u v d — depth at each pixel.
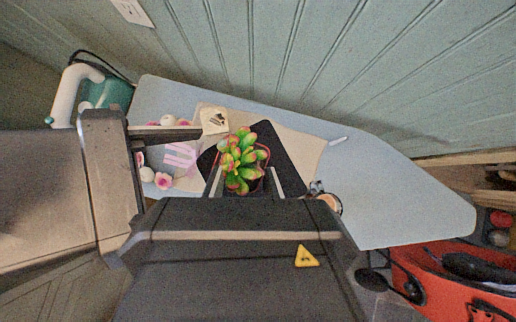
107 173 0.108
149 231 0.069
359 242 0.474
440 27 0.231
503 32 0.217
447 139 0.516
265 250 0.067
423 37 0.249
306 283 0.058
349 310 0.052
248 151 0.150
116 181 0.109
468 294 0.698
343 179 0.489
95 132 0.109
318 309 0.051
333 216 0.082
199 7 0.299
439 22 0.225
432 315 0.792
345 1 0.230
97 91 0.457
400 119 0.477
